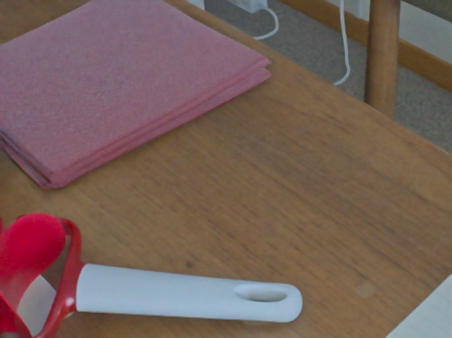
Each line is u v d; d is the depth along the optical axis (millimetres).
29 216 502
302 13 2241
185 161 603
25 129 636
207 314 474
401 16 1934
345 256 514
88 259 539
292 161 589
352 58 2053
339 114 623
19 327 459
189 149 613
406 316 472
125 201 578
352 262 510
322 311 484
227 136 619
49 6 813
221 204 564
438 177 557
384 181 561
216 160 600
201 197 572
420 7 843
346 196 555
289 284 503
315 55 2082
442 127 1810
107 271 490
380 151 585
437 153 576
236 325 484
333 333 470
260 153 600
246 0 2265
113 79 673
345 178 568
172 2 785
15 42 744
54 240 522
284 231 537
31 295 519
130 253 539
